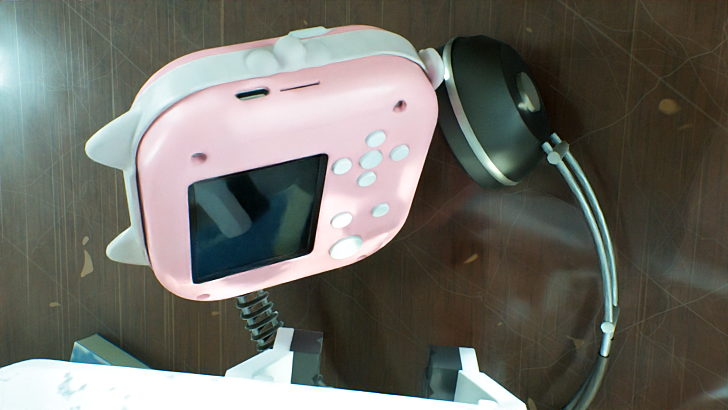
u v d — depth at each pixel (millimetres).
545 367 312
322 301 352
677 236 284
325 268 290
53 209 414
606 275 272
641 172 286
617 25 283
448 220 321
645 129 284
